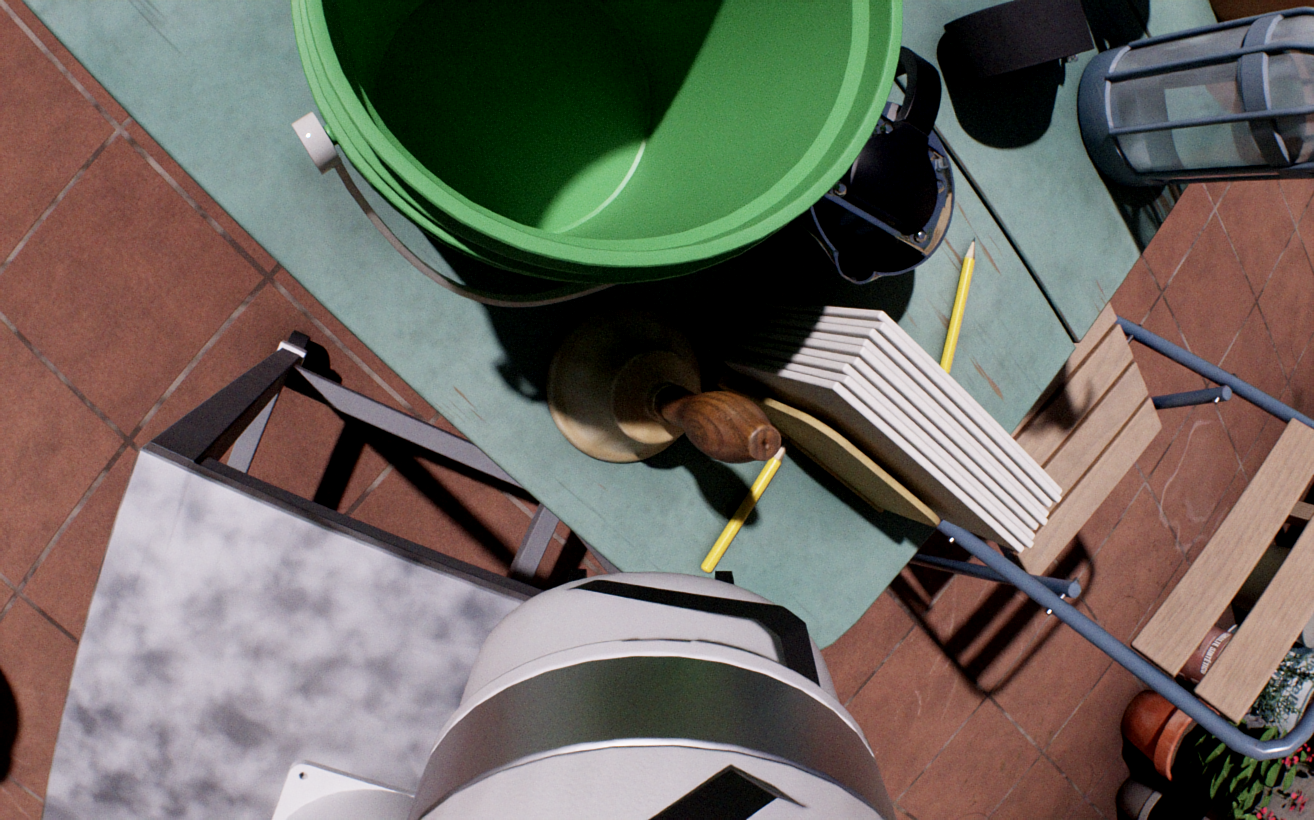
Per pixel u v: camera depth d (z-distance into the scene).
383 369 1.076
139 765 0.363
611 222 0.350
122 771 0.360
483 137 0.375
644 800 0.084
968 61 0.427
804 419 0.382
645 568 0.447
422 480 1.118
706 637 0.141
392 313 0.378
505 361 0.402
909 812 1.570
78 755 0.350
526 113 0.380
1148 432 0.992
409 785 0.421
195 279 0.964
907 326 0.481
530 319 0.403
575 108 0.388
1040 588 0.835
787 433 0.452
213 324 0.983
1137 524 1.678
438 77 0.363
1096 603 1.668
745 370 0.418
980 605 1.531
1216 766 1.503
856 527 0.492
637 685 0.105
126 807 0.363
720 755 0.092
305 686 0.392
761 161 0.267
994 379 0.512
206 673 0.372
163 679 0.364
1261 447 1.841
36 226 0.869
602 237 0.289
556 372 0.404
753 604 0.129
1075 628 0.798
